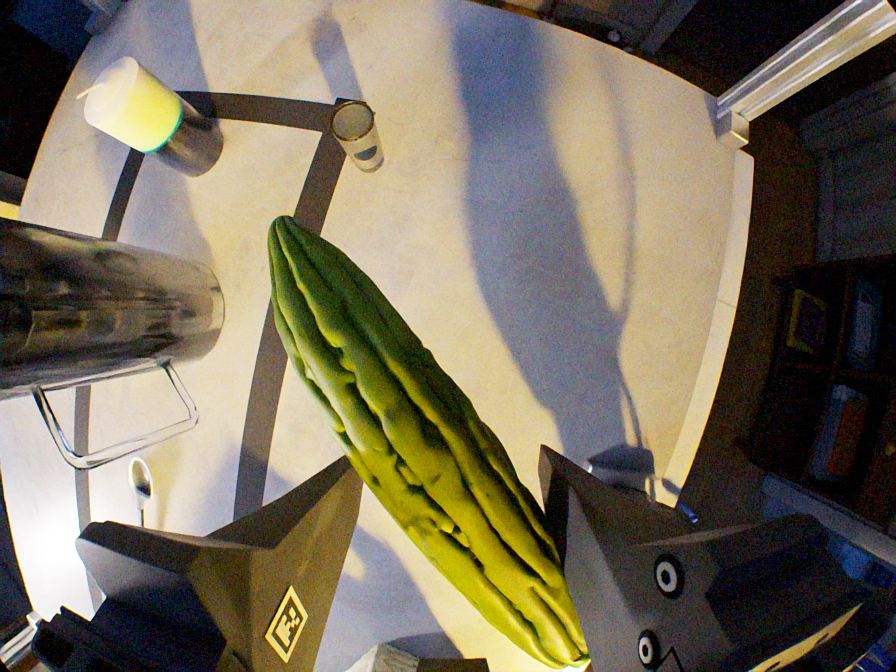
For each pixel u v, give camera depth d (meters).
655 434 0.341
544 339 0.335
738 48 1.191
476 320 0.334
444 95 0.324
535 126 0.327
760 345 1.248
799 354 1.113
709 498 1.271
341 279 0.103
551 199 0.330
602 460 0.341
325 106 0.323
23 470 0.332
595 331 0.336
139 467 0.328
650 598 0.056
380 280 0.331
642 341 0.337
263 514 0.076
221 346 0.331
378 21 0.319
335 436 0.101
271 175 0.325
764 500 1.277
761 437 1.123
